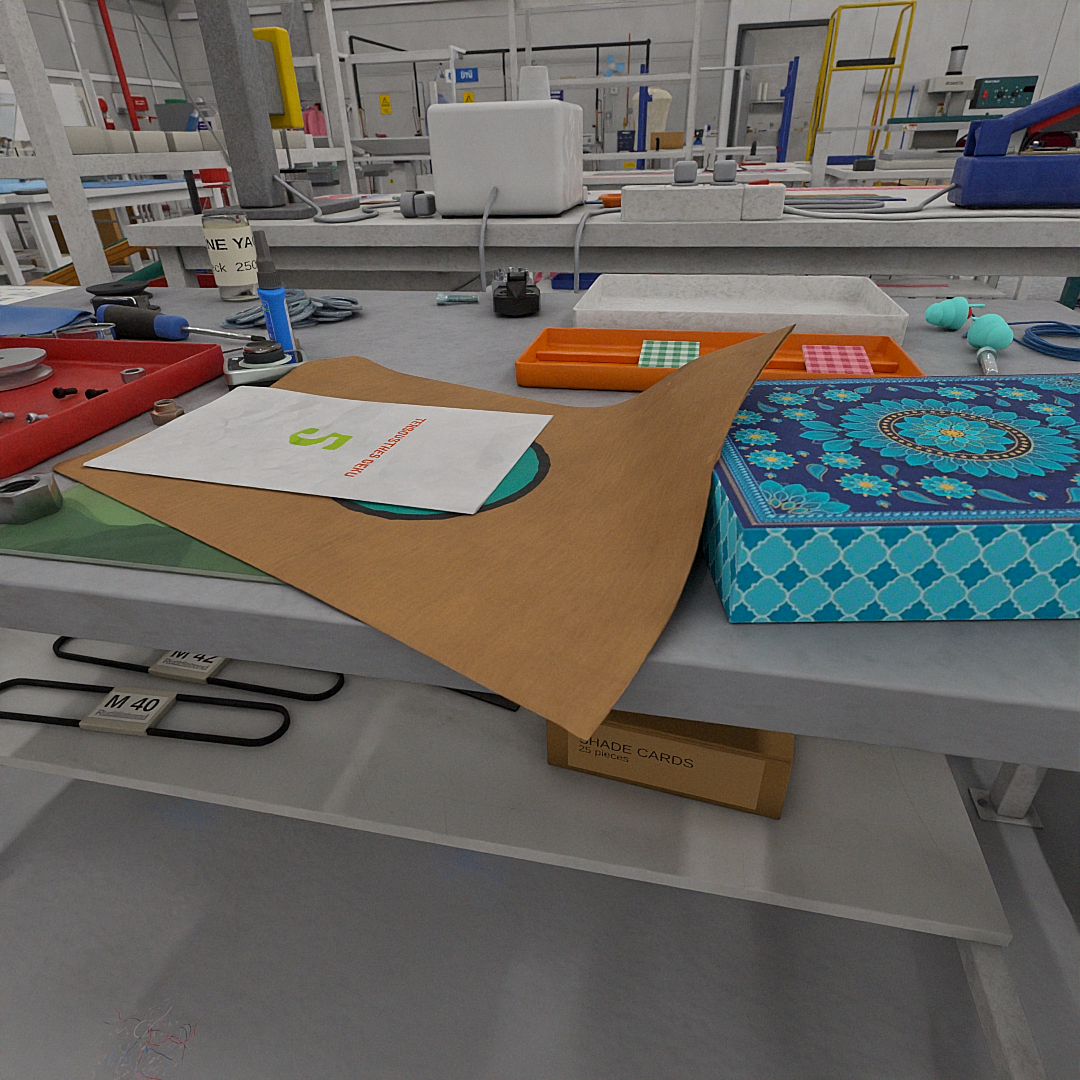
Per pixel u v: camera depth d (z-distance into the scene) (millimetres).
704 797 798
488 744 890
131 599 302
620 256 987
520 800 813
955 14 7957
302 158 1651
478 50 11572
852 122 8665
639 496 333
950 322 652
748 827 774
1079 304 4182
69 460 432
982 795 1117
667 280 804
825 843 754
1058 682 239
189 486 392
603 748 811
